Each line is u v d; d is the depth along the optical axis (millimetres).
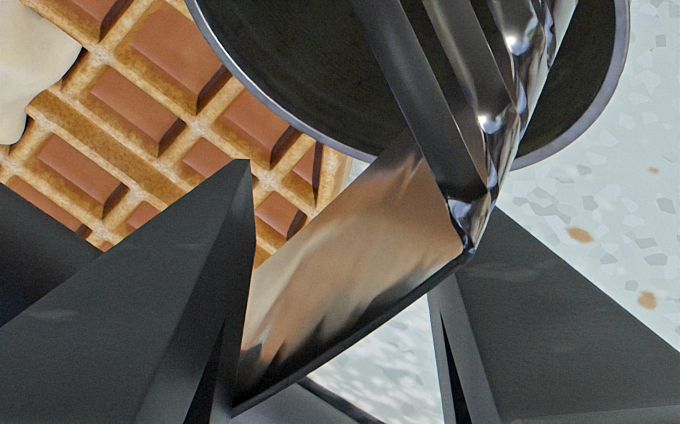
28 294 210
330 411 520
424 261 168
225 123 451
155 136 461
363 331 175
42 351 164
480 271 180
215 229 187
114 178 475
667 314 477
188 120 448
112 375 161
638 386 162
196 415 186
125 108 458
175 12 434
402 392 522
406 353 511
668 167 445
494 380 162
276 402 513
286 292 206
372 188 202
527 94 165
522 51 165
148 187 469
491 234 187
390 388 522
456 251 160
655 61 426
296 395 517
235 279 197
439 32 154
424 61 146
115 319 170
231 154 452
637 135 441
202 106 446
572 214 463
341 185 459
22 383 159
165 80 446
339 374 523
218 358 190
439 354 198
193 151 462
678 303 474
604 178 452
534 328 170
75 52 444
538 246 185
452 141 152
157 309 172
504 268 181
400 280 171
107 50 439
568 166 453
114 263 179
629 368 164
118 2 436
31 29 438
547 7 170
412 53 146
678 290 471
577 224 464
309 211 458
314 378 526
